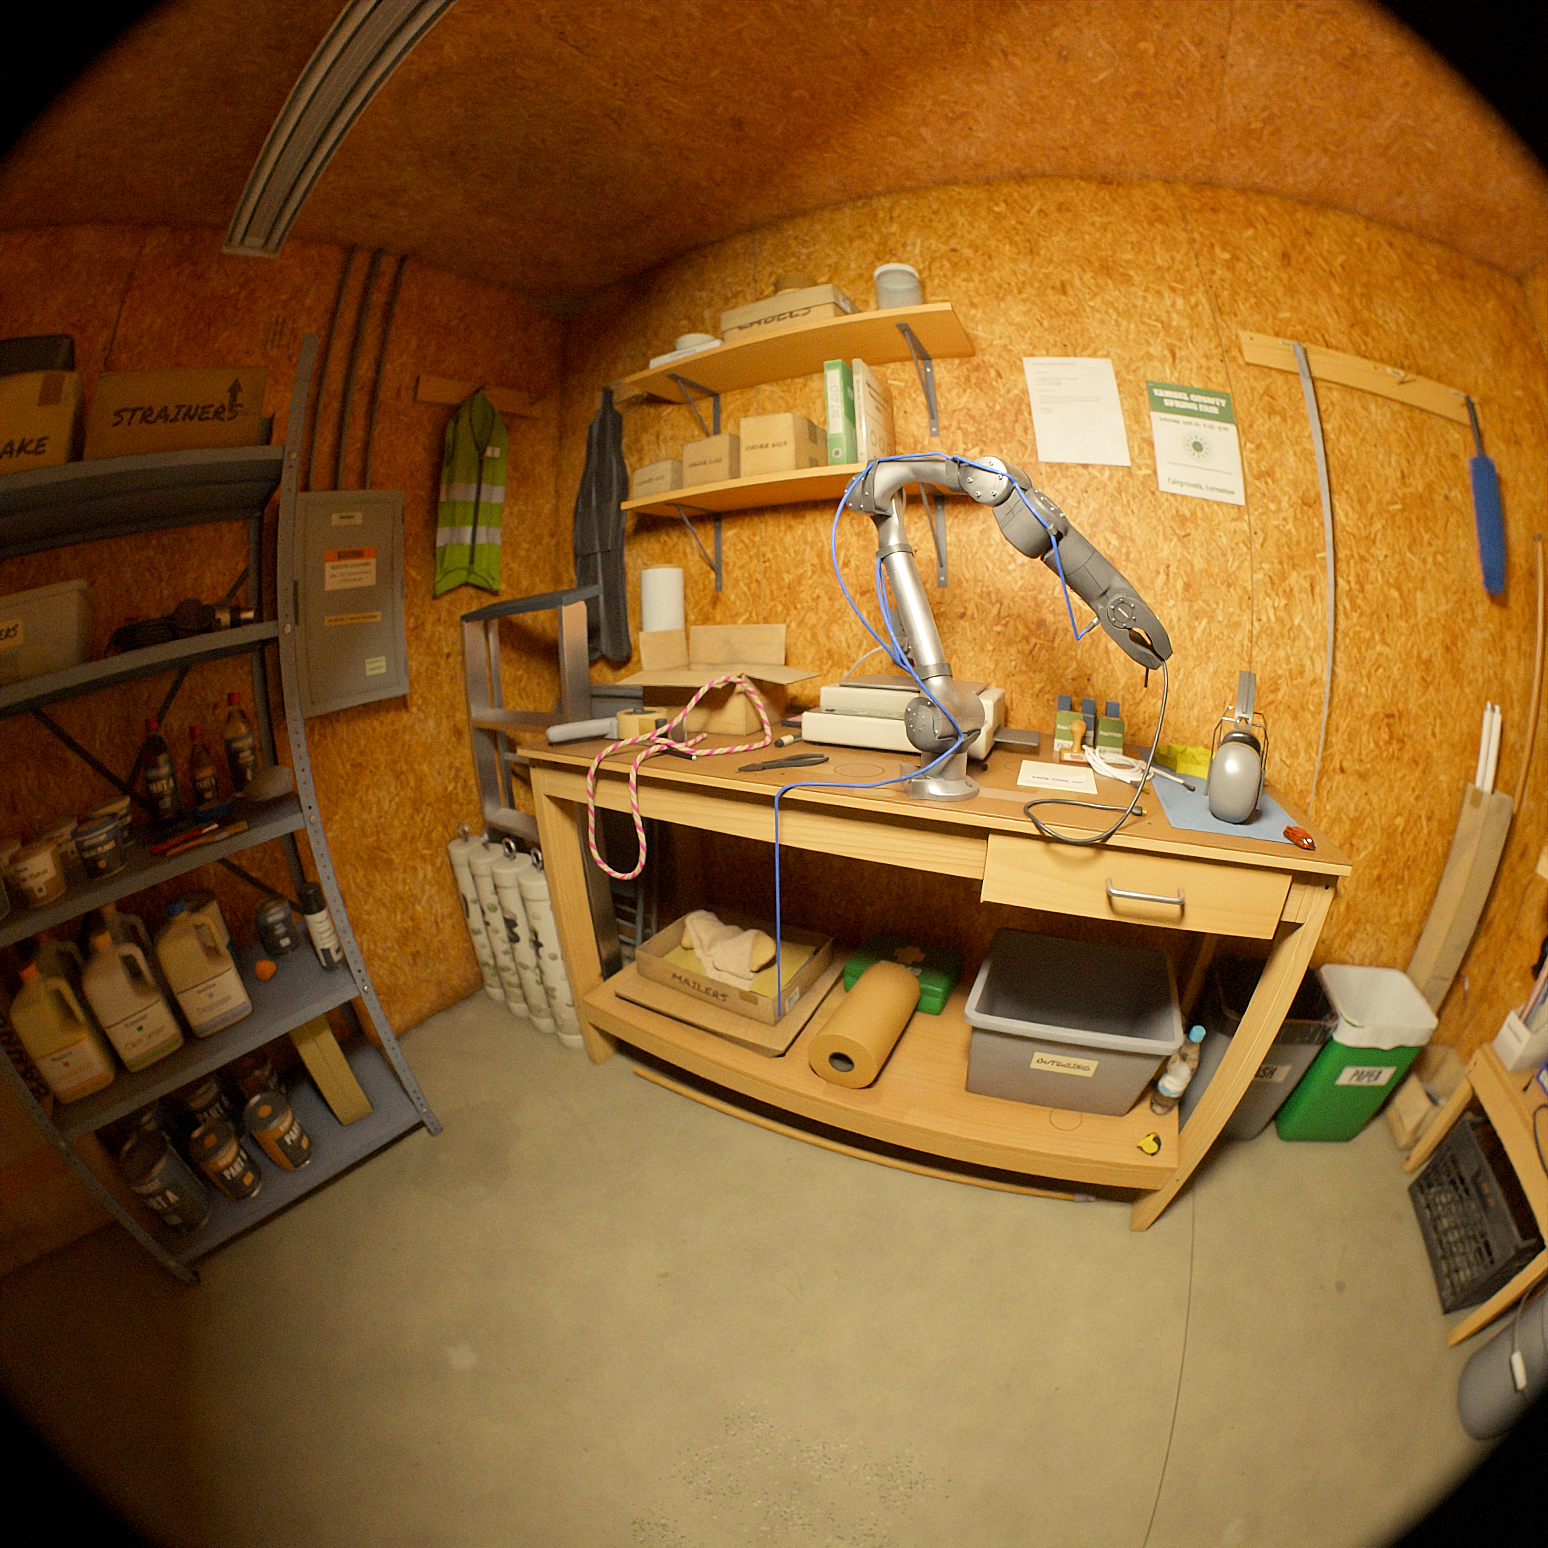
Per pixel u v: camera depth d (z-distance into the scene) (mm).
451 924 1583
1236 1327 385
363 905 1294
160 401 365
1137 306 739
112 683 576
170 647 511
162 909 724
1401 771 681
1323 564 710
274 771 805
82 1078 317
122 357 332
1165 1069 806
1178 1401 302
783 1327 663
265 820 747
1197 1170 804
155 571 629
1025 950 1160
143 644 476
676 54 382
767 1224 918
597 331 1459
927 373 1059
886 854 821
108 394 263
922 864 797
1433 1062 600
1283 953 552
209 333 509
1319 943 868
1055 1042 852
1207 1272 539
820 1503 295
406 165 504
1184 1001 1026
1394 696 665
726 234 1128
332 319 794
